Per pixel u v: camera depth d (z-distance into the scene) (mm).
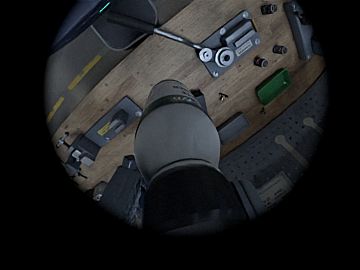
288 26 448
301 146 446
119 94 427
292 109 582
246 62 474
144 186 257
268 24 431
